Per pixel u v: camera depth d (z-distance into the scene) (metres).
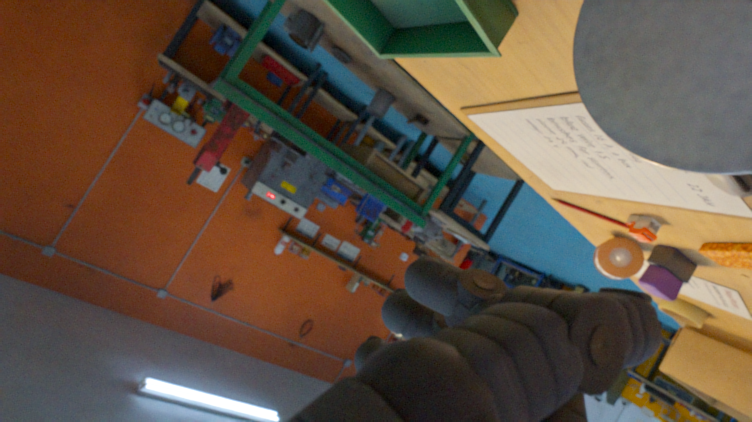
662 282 0.607
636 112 0.195
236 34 3.434
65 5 3.270
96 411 2.679
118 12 3.430
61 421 2.456
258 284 4.531
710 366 0.870
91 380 2.915
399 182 2.506
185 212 4.024
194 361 3.922
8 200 3.392
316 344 5.045
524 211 4.391
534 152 0.560
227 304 4.427
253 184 3.639
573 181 0.578
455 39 0.373
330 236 4.783
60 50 3.320
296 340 4.907
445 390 0.066
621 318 0.093
